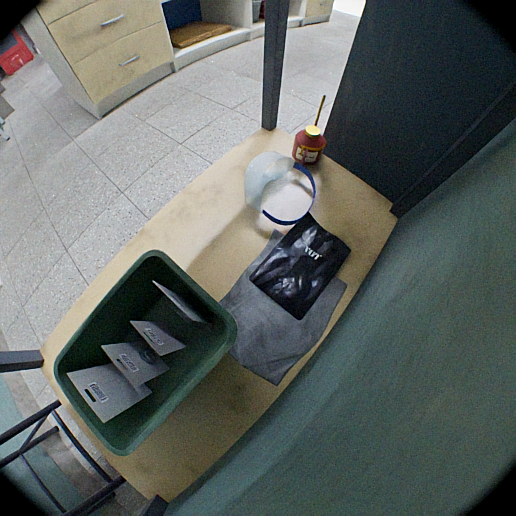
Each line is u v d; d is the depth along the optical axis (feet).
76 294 1.984
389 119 1.192
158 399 1.092
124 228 2.249
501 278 0.393
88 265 2.096
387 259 1.443
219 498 0.720
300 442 0.711
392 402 0.498
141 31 2.244
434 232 0.972
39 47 1.858
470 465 0.185
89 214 2.310
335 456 0.500
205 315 1.269
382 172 1.591
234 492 0.694
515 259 0.369
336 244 1.425
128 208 2.334
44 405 1.538
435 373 0.433
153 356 1.070
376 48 0.861
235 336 0.880
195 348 1.204
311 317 1.290
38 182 2.513
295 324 1.275
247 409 1.107
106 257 2.133
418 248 1.057
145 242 1.429
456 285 0.577
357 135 1.487
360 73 1.063
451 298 0.565
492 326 0.347
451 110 0.840
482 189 0.689
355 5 5.605
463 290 0.528
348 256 1.425
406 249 1.218
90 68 2.129
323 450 0.567
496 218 0.521
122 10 1.772
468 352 0.375
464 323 0.447
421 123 1.046
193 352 1.196
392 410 0.473
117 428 0.798
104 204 2.357
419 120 1.041
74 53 1.782
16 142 2.949
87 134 2.830
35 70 4.523
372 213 1.544
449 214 0.905
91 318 0.877
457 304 0.521
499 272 0.410
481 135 0.669
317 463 0.530
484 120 0.610
